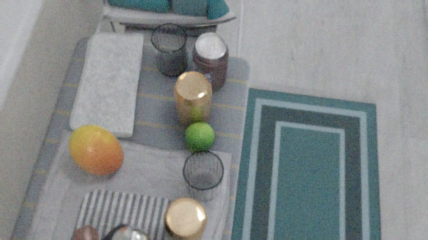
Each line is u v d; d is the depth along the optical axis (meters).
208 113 0.762
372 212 1.633
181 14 0.889
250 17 1.999
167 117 0.800
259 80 1.857
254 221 1.592
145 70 0.840
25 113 0.739
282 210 1.616
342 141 1.751
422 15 2.064
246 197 1.629
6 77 0.352
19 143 0.732
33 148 0.788
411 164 1.732
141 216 0.718
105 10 0.879
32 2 0.378
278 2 2.046
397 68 1.926
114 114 0.792
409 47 1.979
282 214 1.609
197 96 0.696
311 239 1.576
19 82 0.704
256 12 2.013
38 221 0.705
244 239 1.562
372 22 2.028
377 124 1.800
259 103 1.803
